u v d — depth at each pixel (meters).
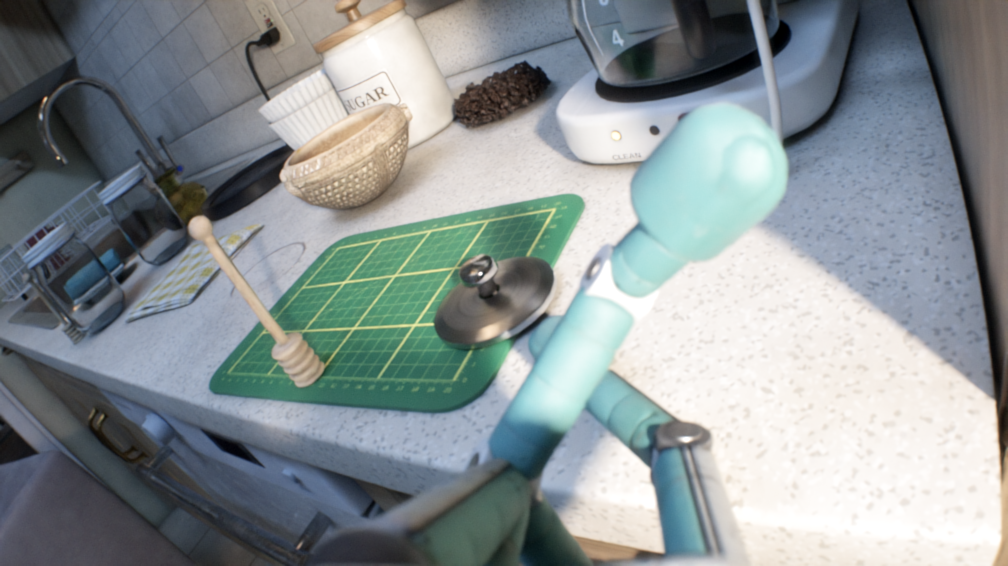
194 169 1.408
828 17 0.341
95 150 1.667
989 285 0.183
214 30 1.060
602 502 0.193
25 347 0.836
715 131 0.096
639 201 0.109
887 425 0.162
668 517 0.112
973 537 0.124
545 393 0.123
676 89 0.333
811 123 0.309
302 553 0.499
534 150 0.473
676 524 0.107
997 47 0.123
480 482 0.098
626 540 0.206
